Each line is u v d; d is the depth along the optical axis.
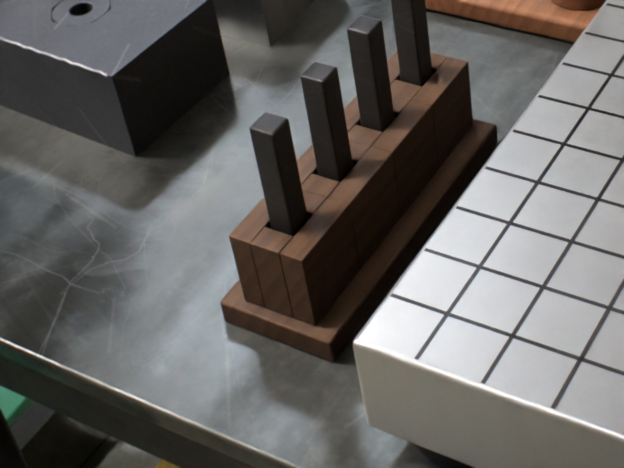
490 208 0.384
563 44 0.533
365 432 0.383
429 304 0.355
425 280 0.362
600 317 0.345
